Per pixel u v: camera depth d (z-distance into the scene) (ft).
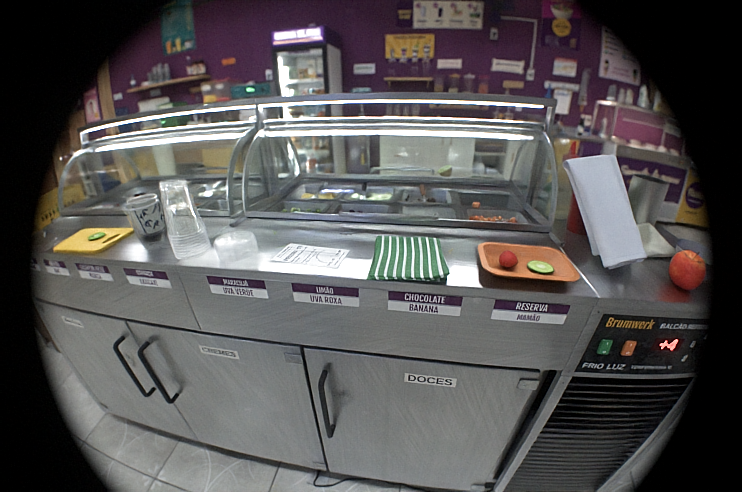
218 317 2.099
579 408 3.481
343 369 2.151
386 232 2.290
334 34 10.274
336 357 2.096
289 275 1.782
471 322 1.754
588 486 2.644
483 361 1.900
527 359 1.834
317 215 2.368
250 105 2.575
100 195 3.384
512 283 1.651
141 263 1.948
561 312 1.617
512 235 2.217
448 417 2.252
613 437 2.341
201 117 13.595
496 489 2.804
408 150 11.384
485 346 1.832
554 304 1.598
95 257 2.022
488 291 1.616
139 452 3.497
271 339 2.122
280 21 11.026
